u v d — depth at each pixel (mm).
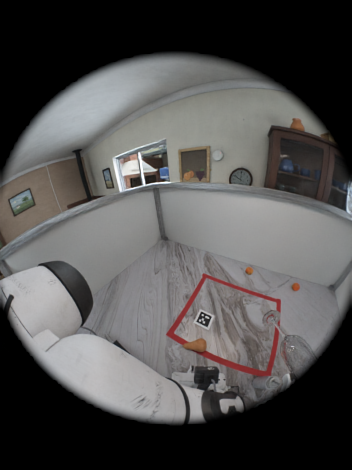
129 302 714
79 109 671
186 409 52
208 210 896
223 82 556
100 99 658
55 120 613
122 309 669
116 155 1855
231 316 586
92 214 648
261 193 597
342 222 340
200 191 852
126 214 873
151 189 1027
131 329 562
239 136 864
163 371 377
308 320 409
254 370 312
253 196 663
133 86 605
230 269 895
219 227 916
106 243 783
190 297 726
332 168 364
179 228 1164
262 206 659
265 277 776
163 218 1217
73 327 88
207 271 903
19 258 313
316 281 591
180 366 396
